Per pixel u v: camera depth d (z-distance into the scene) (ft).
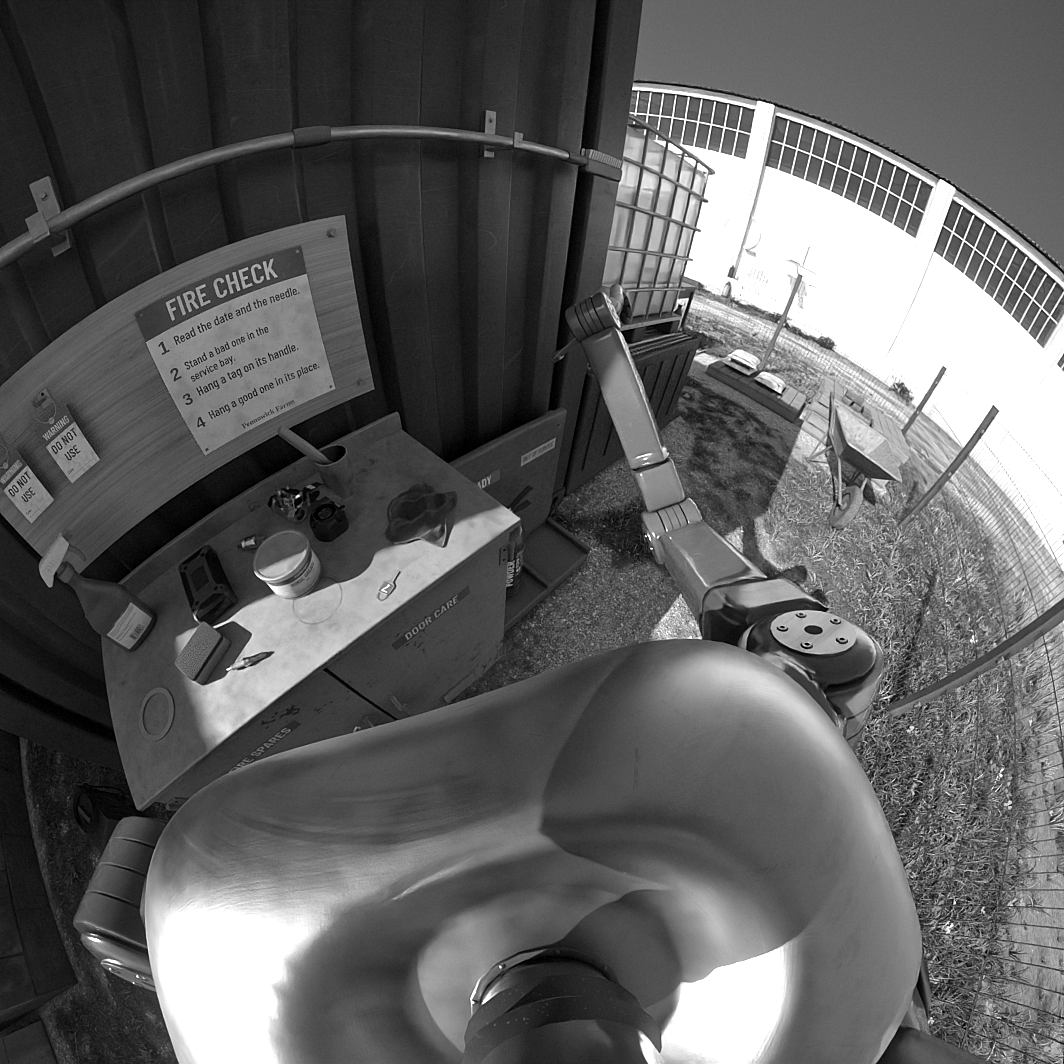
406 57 0.659
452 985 0.170
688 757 0.274
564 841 0.233
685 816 0.231
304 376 1.844
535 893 0.236
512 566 4.312
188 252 0.981
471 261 2.302
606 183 2.336
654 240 4.104
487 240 2.202
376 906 0.186
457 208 1.939
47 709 1.165
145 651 1.425
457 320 2.739
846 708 0.500
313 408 2.042
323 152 1.055
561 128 1.634
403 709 2.558
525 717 0.353
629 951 0.195
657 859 0.219
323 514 1.975
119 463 1.186
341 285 1.617
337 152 1.108
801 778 0.243
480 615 2.871
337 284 1.595
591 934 0.209
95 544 1.230
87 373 0.782
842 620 0.644
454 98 1.140
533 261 2.743
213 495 1.969
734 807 0.231
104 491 1.168
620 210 3.270
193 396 1.371
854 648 0.551
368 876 0.201
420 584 1.880
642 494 2.034
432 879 0.212
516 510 3.976
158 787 1.009
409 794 0.271
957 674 2.636
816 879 0.168
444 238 2.083
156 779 1.029
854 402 8.182
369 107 0.895
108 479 1.163
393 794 0.271
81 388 0.790
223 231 1.050
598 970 0.178
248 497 2.051
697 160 3.027
